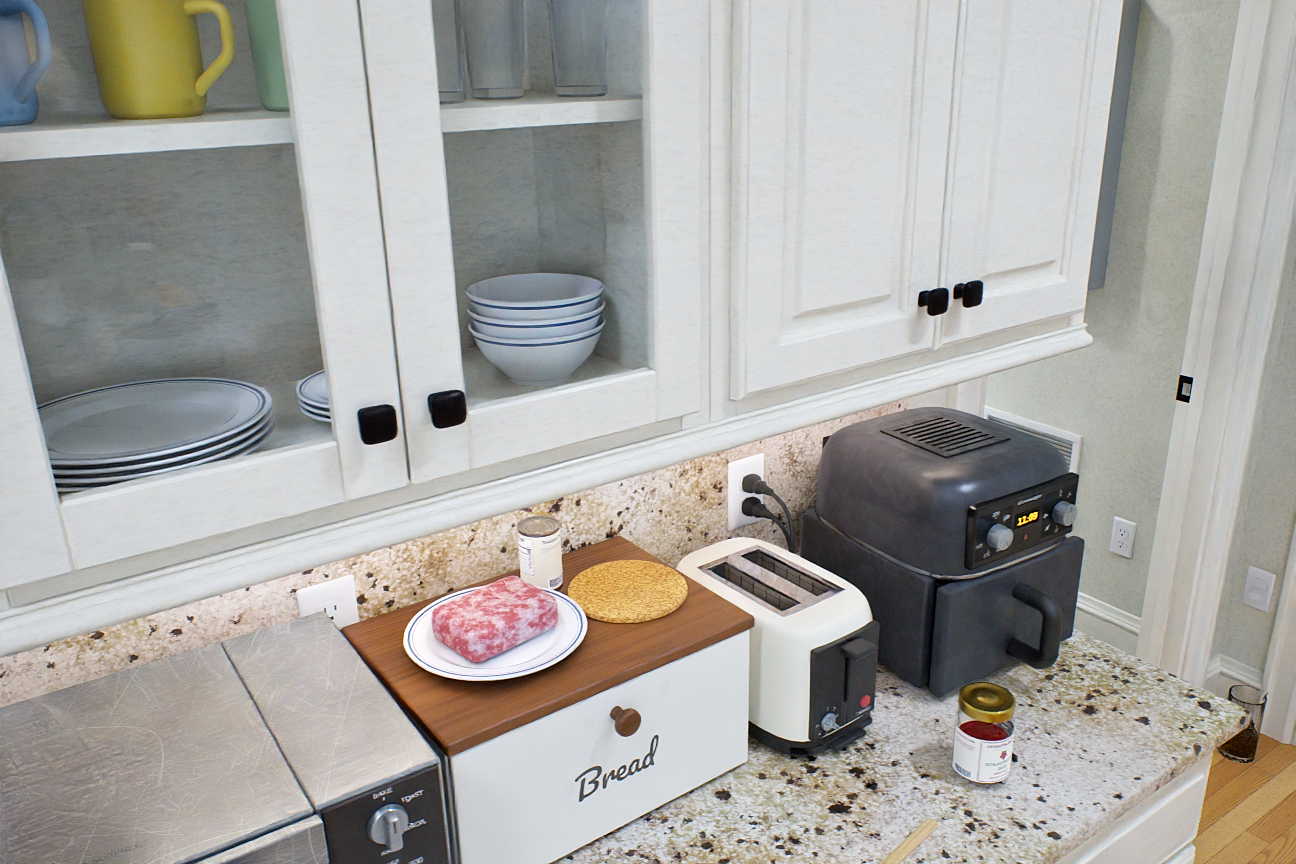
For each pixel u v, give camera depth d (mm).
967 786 1304
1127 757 1351
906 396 1297
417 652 1172
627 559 1413
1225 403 2545
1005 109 1254
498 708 1100
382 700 1036
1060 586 1531
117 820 881
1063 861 1274
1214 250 2478
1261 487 2737
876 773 1330
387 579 1319
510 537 1411
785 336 1153
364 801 913
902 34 1124
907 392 1295
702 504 1599
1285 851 2451
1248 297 2466
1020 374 3275
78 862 836
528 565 1312
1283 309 2587
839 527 1555
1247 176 2391
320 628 1168
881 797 1288
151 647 1170
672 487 1555
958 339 1319
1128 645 3146
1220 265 2473
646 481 1522
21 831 871
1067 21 1275
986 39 1200
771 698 1342
